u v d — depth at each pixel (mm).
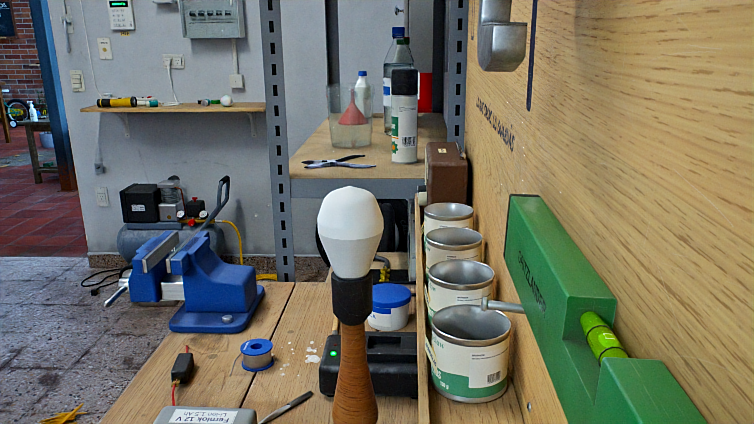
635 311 250
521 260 380
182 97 3319
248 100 3302
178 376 852
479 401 511
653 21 233
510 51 292
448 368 511
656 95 230
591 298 272
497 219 648
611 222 280
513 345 543
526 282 363
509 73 575
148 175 3465
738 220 172
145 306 3134
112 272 3572
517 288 390
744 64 169
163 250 1047
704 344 191
